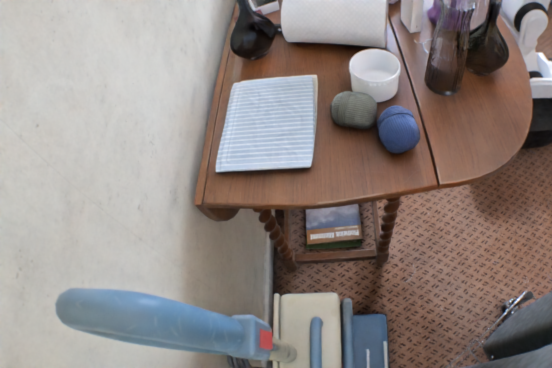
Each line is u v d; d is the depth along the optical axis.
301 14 0.710
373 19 0.668
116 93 0.444
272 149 0.634
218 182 0.637
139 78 0.506
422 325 1.094
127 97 0.472
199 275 0.679
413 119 0.583
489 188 1.309
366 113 0.604
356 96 0.617
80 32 0.359
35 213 0.287
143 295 0.204
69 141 0.346
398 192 0.568
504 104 0.624
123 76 0.461
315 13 0.700
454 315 1.087
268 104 0.696
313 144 0.631
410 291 1.165
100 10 0.396
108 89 0.424
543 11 0.891
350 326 0.575
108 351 0.365
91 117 0.388
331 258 1.167
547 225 1.172
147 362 0.445
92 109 0.390
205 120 0.787
